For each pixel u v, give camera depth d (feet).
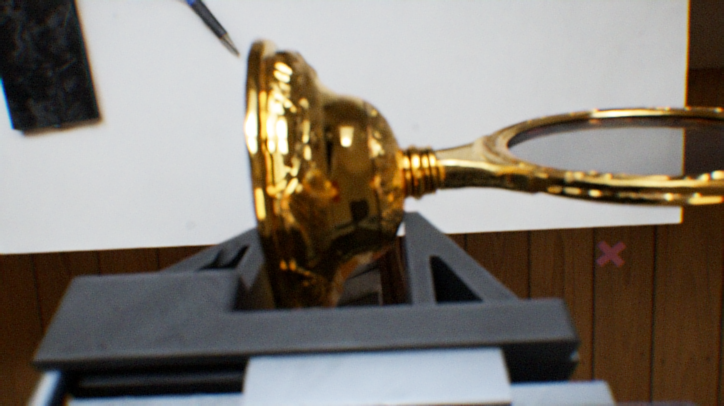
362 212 0.368
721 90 3.567
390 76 1.252
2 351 3.980
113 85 1.274
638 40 1.225
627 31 1.223
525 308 0.247
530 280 3.789
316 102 0.367
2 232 1.333
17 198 1.320
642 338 3.827
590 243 3.740
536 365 0.256
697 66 3.173
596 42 1.228
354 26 1.239
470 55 1.240
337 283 0.386
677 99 1.241
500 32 1.231
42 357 0.248
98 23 1.254
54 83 1.249
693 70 3.554
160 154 1.294
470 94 1.253
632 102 1.245
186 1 1.216
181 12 1.245
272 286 0.328
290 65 0.359
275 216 0.317
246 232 0.397
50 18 1.228
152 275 0.281
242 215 1.310
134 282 0.278
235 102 1.271
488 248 3.765
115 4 1.247
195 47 1.256
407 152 0.425
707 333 3.808
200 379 0.269
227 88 1.267
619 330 3.823
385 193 0.378
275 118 0.326
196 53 1.257
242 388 0.275
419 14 1.231
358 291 3.330
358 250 0.389
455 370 0.236
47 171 1.308
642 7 1.215
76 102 1.254
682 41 1.223
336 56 1.249
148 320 0.259
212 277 0.276
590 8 1.218
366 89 1.258
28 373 4.000
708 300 3.774
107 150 1.296
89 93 1.250
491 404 0.227
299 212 0.323
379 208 0.374
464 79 1.249
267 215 0.311
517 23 1.227
